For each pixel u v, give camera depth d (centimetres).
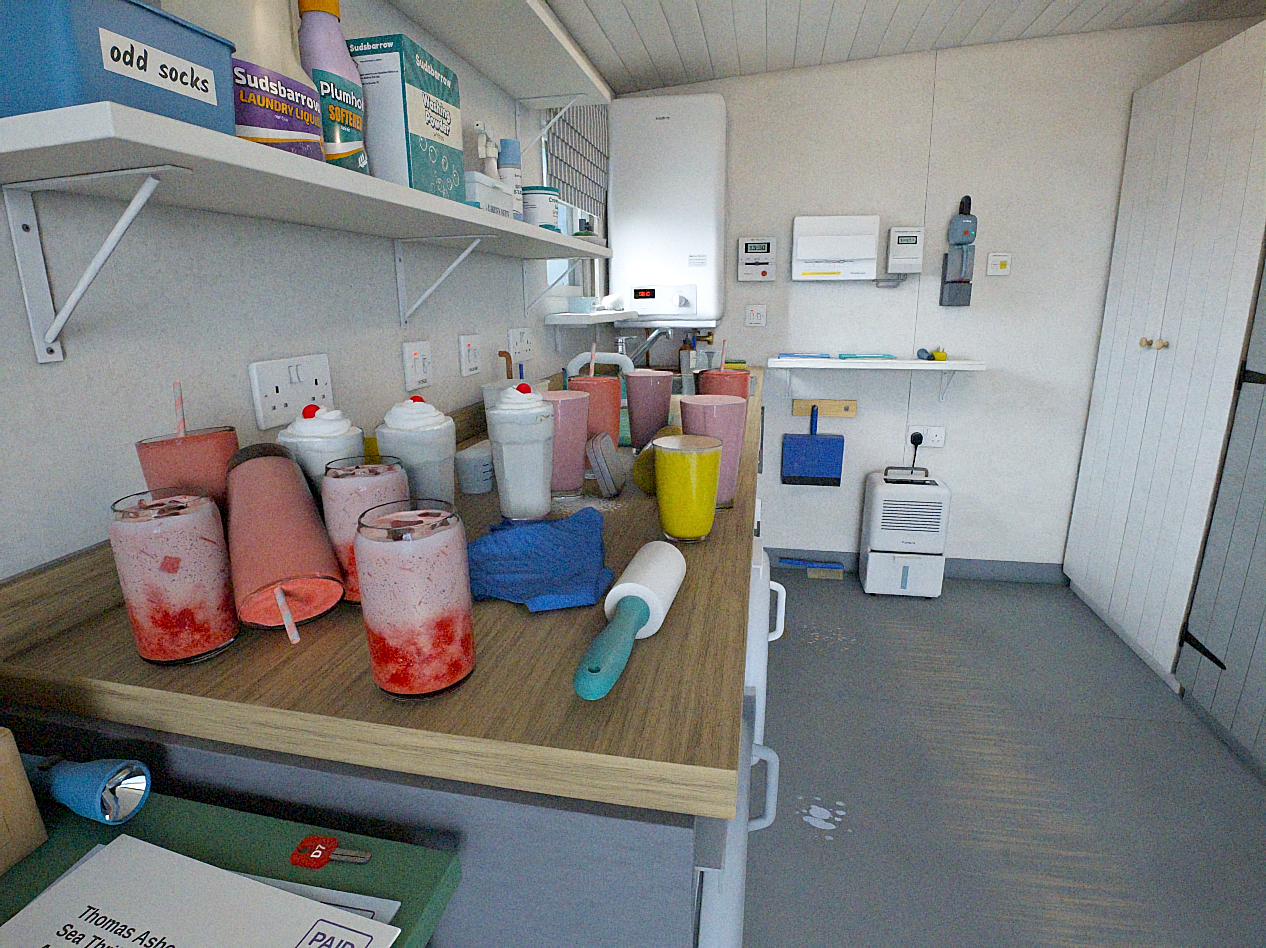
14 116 39.8
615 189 239.9
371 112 89.3
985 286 248.4
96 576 58.7
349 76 81.1
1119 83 222.2
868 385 266.6
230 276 75.1
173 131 43.0
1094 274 239.6
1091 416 247.3
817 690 201.1
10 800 38.2
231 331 75.7
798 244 247.9
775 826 148.5
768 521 289.9
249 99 62.1
